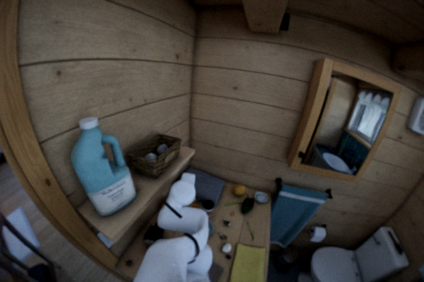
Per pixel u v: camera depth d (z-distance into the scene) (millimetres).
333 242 982
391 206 658
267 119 776
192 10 597
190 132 975
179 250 220
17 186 1189
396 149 541
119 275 453
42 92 178
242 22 608
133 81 422
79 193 300
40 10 109
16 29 81
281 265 1052
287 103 706
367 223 789
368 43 429
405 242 432
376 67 457
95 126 241
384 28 302
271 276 1023
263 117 779
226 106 823
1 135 108
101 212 280
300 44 567
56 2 129
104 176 264
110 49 305
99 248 350
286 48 598
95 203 264
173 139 580
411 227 437
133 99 444
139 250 518
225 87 779
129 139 468
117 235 262
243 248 582
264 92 723
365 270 588
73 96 250
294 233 920
